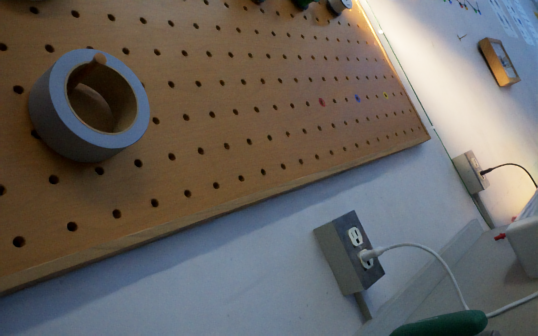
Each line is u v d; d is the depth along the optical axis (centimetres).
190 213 55.4
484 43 222.7
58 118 42.9
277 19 90.8
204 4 75.7
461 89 174.1
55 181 46.3
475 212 130.1
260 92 76.3
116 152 48.2
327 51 100.4
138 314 48.8
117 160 51.4
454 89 167.6
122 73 49.6
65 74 44.5
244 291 60.1
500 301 68.6
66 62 45.0
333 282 73.5
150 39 63.3
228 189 61.6
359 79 105.9
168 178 55.4
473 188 131.7
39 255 41.5
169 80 62.5
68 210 45.1
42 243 42.1
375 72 114.3
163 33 65.7
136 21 62.9
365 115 100.1
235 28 79.1
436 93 151.0
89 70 47.1
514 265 82.6
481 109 182.2
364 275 72.3
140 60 60.4
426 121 133.6
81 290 45.8
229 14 79.7
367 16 126.4
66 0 56.0
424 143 125.3
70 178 46.7
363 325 73.1
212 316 55.1
